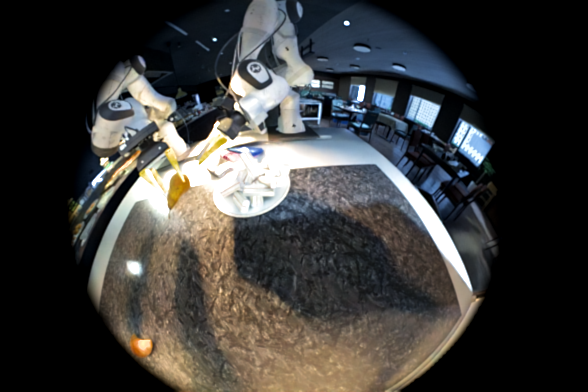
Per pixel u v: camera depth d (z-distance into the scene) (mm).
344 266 231
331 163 485
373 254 240
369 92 4972
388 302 162
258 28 139
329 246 265
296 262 245
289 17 140
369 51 1501
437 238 229
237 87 264
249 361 107
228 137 273
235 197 322
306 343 136
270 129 725
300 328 157
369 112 1744
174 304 160
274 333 151
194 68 2377
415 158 1357
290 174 436
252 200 309
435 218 278
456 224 934
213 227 303
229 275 225
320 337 141
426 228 259
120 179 553
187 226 303
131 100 115
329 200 353
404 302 150
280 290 208
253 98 261
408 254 222
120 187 480
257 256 255
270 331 154
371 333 127
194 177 467
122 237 248
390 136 3340
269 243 275
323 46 2046
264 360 111
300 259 249
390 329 120
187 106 4843
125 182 535
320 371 91
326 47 2089
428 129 2735
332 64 4050
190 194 393
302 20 835
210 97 6322
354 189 381
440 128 2127
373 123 1977
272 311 180
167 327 117
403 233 263
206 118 2276
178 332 118
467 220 906
